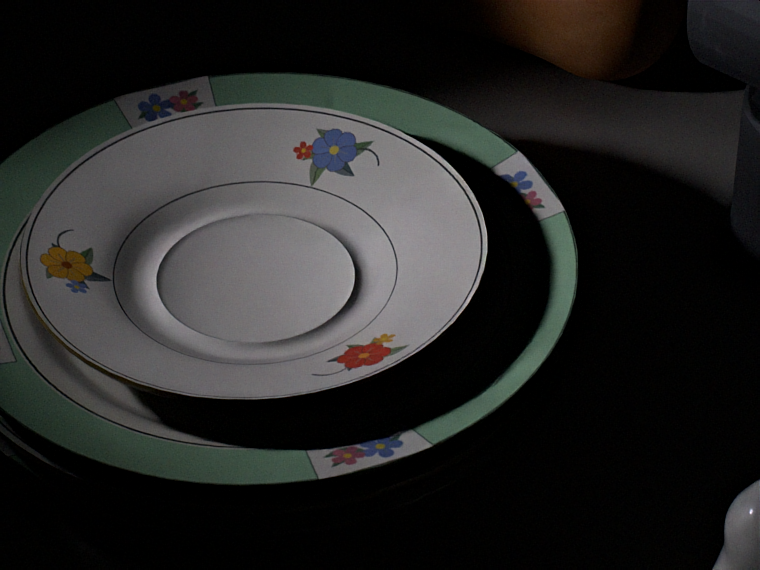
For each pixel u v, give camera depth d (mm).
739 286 714
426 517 627
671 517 626
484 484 638
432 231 676
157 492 595
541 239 677
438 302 645
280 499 593
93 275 663
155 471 590
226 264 679
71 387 627
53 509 630
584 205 751
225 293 667
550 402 668
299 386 612
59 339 626
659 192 757
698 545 616
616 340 692
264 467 594
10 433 614
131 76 819
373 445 602
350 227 692
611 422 660
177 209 698
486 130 722
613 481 639
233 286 670
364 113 736
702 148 779
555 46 791
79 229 678
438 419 610
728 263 721
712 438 653
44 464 604
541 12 788
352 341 639
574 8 778
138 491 595
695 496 633
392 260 674
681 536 619
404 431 607
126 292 664
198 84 746
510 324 646
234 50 834
